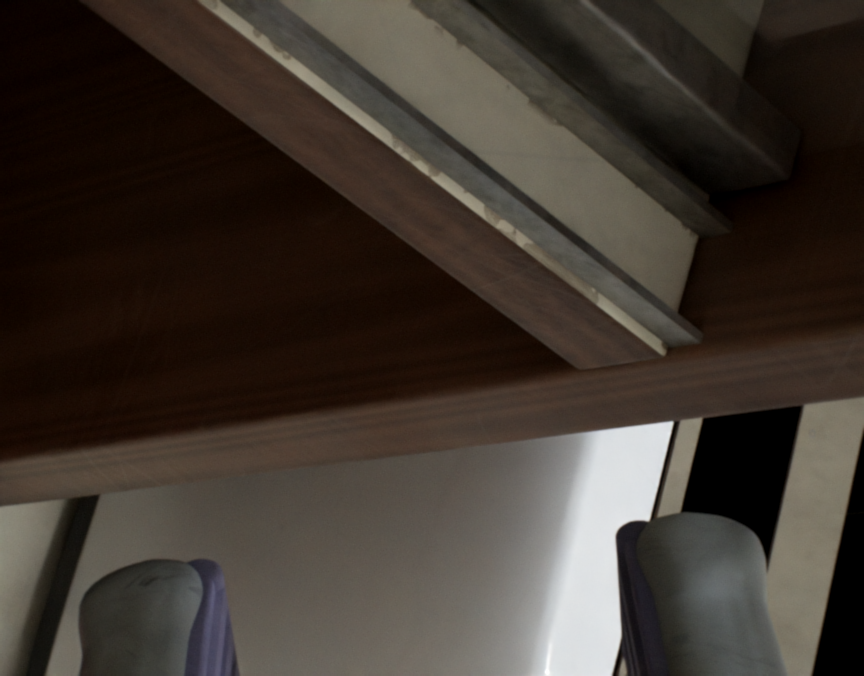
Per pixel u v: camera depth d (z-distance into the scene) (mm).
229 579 629
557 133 367
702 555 230
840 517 625
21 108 580
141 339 489
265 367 453
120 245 514
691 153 375
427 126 341
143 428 472
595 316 371
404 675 571
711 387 381
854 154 371
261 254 474
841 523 625
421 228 362
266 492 635
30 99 579
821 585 617
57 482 507
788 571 609
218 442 461
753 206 381
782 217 375
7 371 521
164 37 335
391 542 592
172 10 328
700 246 385
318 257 459
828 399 374
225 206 492
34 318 524
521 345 404
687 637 221
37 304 527
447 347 418
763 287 370
